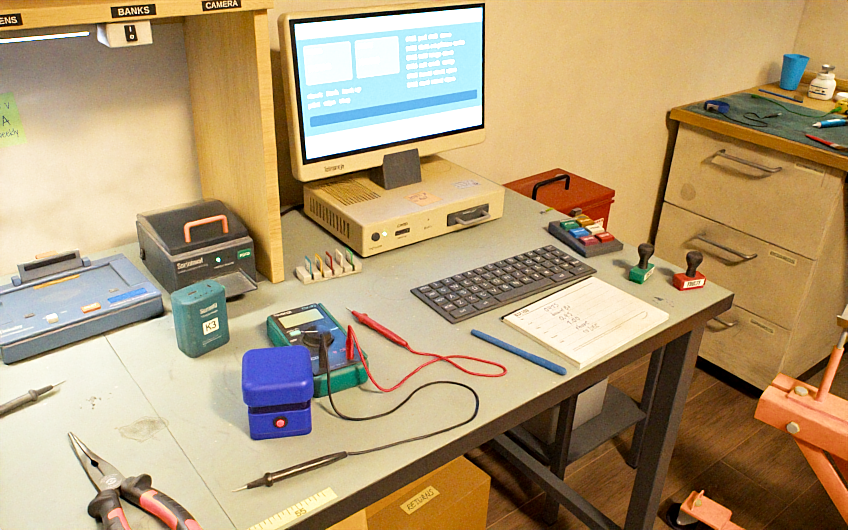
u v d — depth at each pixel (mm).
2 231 1098
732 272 2048
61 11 773
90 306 960
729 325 2061
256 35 933
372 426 831
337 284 1112
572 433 1723
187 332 915
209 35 1045
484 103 1358
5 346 894
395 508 1518
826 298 2021
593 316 1039
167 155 1210
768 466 1906
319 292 1089
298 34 1101
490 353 965
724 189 1999
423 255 1205
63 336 936
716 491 1822
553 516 1695
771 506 1784
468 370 931
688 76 2064
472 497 1582
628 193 2111
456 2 1254
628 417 1781
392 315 1040
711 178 2022
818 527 1731
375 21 1171
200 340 927
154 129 1179
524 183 1703
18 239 1116
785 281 1930
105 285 1028
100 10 795
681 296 1114
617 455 1924
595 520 1482
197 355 932
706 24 2018
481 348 975
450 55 1278
